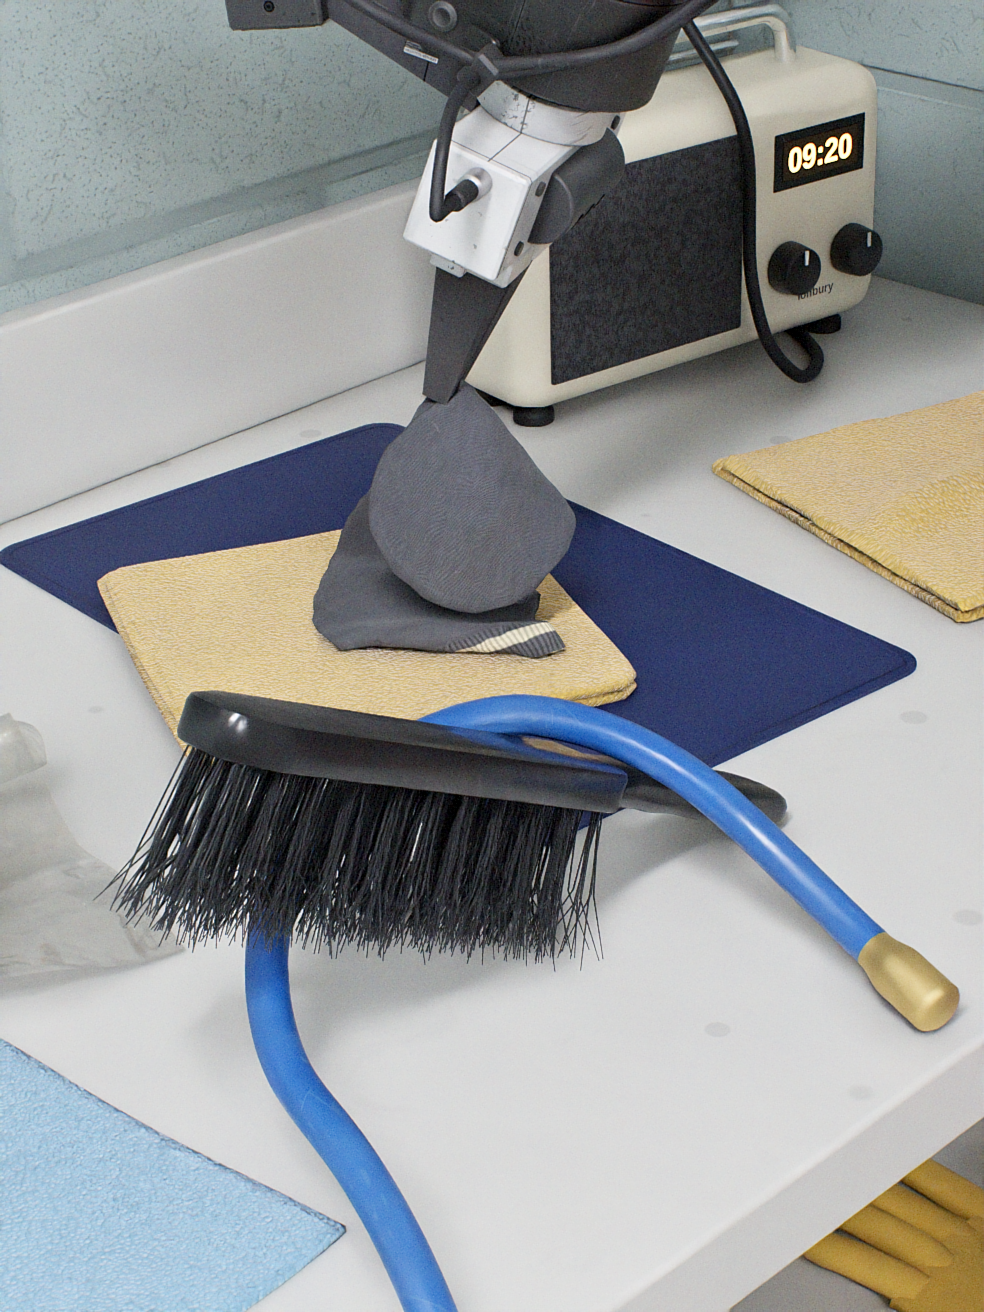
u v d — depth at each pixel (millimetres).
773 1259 928
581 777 989
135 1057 987
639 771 1035
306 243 1481
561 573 1324
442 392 1184
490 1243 893
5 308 1378
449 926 960
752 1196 911
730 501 1398
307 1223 899
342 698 1195
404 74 1524
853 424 1450
